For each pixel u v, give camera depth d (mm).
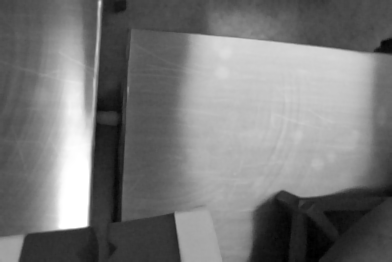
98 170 1110
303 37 1194
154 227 67
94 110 319
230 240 533
